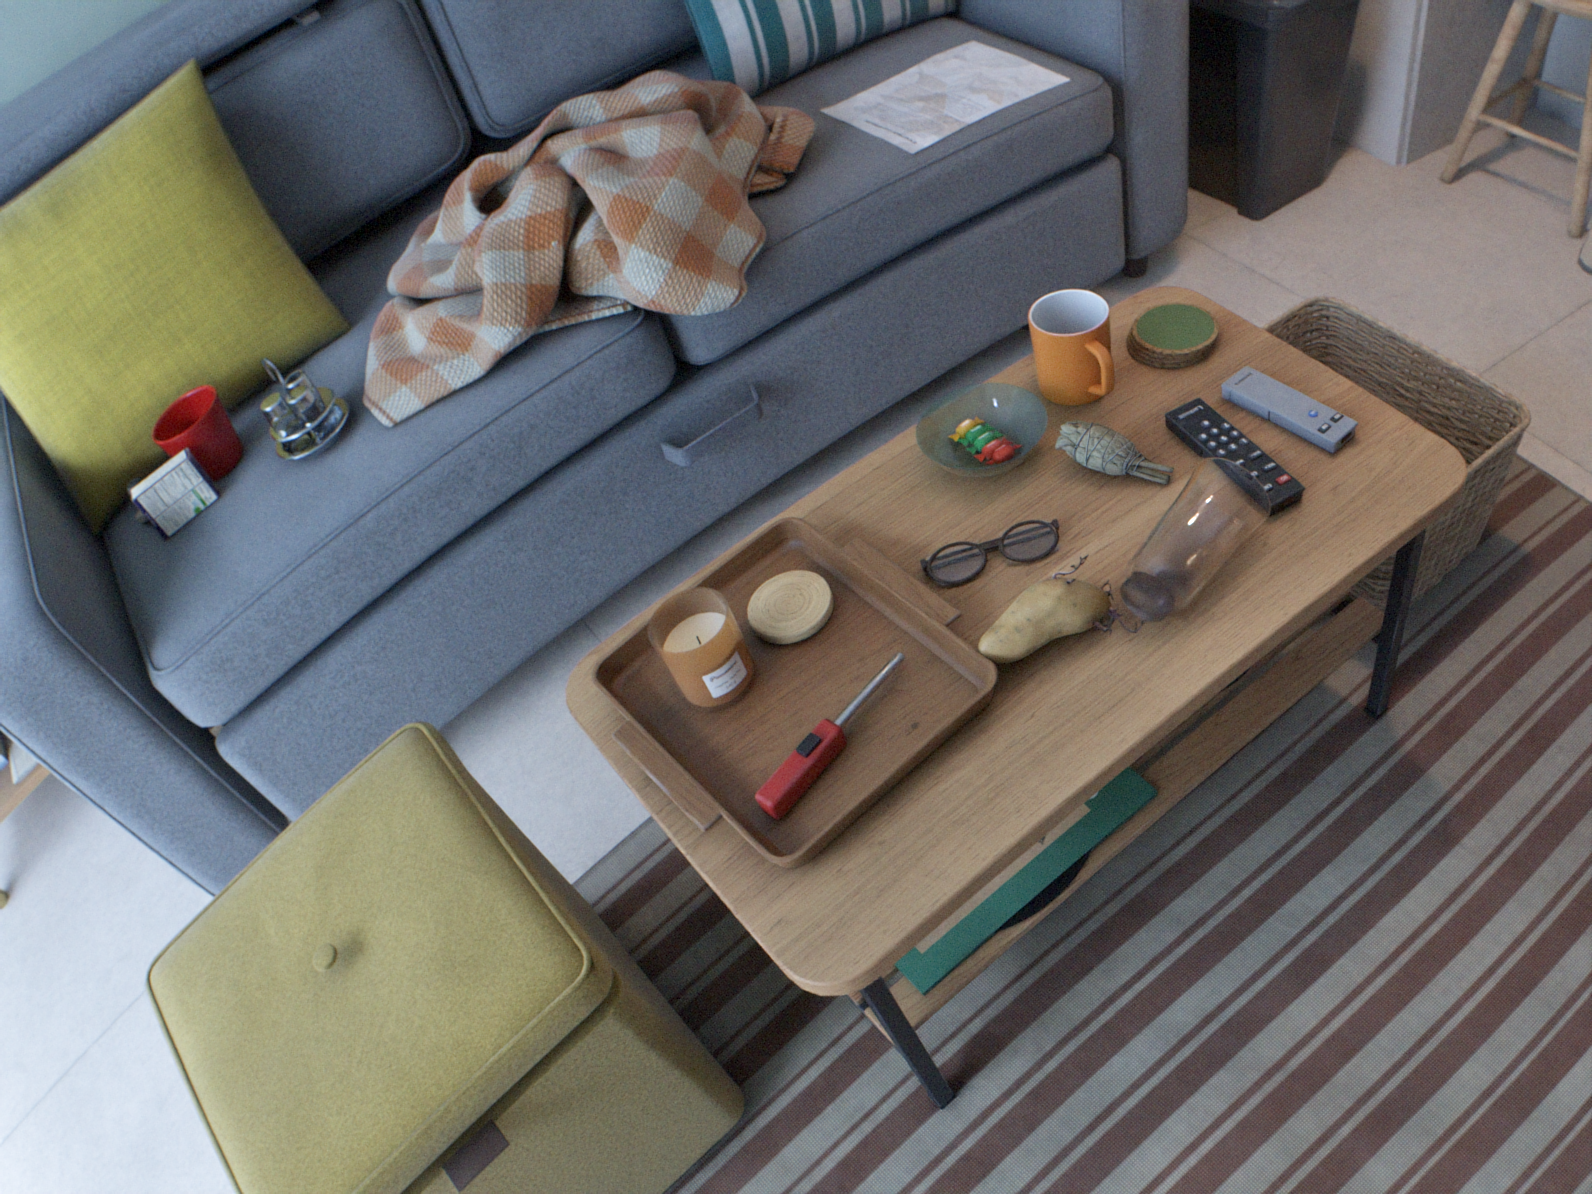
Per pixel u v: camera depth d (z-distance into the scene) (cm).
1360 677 151.7
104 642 93.9
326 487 108.0
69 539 98.1
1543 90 218.9
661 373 127.2
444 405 113.3
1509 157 213.0
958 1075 127.6
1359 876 139.4
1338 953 135.1
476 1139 86.7
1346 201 202.1
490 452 115.8
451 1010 84.6
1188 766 125.9
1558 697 151.6
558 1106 94.2
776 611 100.4
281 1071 81.8
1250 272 190.6
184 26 88.1
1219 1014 131.6
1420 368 148.9
